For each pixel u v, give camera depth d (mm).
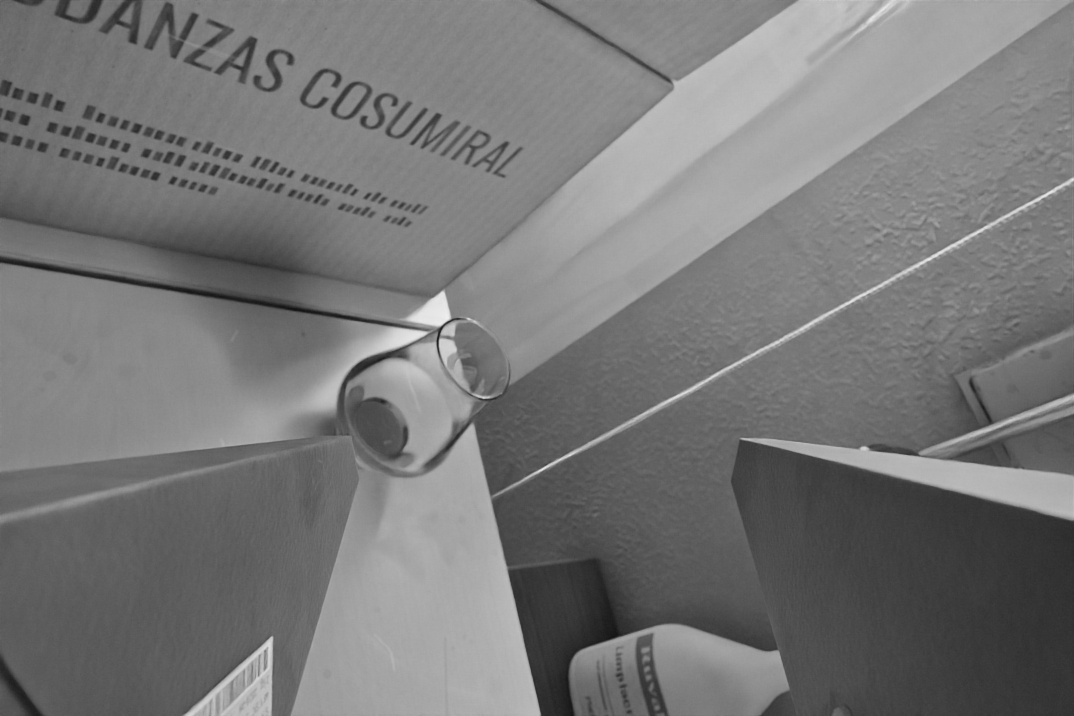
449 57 334
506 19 323
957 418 528
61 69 289
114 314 366
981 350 522
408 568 412
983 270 527
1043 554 53
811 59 430
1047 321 496
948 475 76
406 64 332
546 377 824
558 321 581
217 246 410
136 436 346
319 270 457
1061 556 51
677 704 562
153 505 68
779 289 637
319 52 314
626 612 713
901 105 420
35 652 52
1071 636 50
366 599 387
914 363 553
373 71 330
